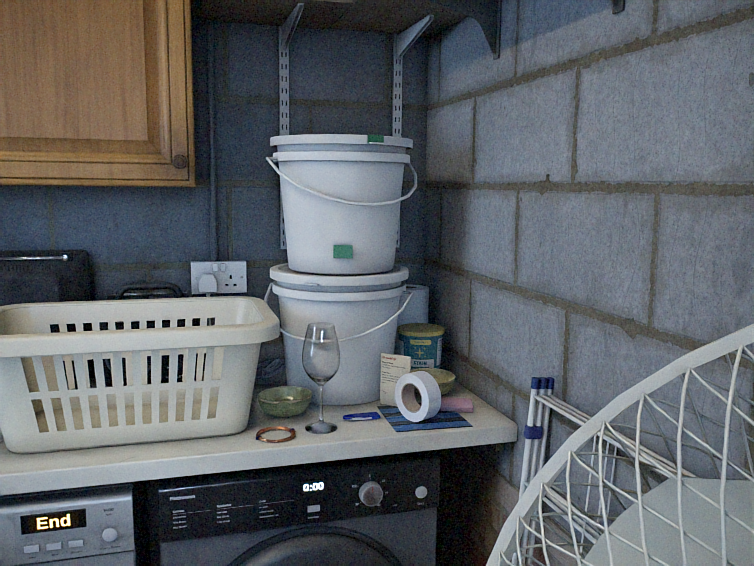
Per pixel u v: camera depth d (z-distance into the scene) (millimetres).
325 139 1496
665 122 1036
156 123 1503
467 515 1802
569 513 248
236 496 1385
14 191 1720
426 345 1803
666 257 1043
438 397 1498
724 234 932
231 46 1818
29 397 1283
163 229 1835
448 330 1890
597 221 1210
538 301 1416
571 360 1303
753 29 875
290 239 1628
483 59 1629
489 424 1513
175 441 1392
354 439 1415
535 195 1414
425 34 1913
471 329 1742
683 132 1001
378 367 1649
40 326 1550
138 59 1468
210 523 1377
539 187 1398
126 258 1818
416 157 2008
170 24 1474
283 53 1846
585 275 1251
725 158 926
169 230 1839
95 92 1453
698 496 238
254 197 1891
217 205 1866
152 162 1503
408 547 1526
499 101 1556
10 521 1251
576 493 1301
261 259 1921
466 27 1716
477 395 1719
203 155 1837
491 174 1607
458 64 1771
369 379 1637
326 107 1912
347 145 1513
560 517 1358
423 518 1526
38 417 1512
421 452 1522
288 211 1614
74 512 1280
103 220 1789
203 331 1311
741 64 895
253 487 1392
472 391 1748
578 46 1250
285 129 1876
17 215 1729
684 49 994
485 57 1619
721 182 934
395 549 1517
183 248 1856
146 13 1463
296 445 1379
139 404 1347
